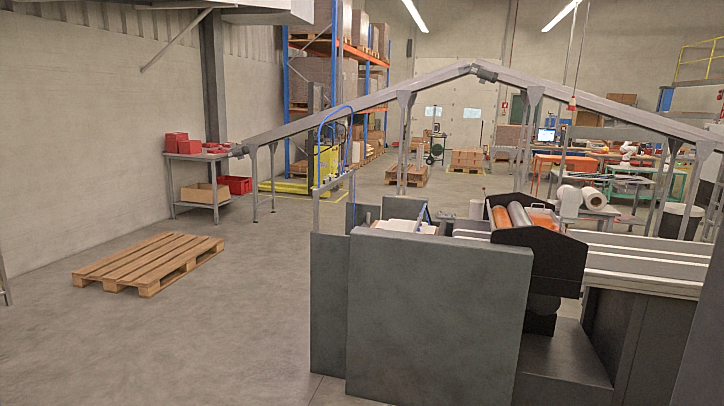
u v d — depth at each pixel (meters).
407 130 5.288
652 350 2.041
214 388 2.427
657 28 12.423
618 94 12.759
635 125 4.602
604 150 7.559
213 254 4.390
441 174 9.802
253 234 5.127
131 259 3.891
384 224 2.622
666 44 12.462
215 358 2.702
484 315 2.060
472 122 14.428
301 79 8.228
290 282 3.843
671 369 2.039
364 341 2.285
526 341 2.505
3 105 3.512
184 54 5.658
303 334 3.010
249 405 2.304
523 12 13.250
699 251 2.332
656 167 7.625
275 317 3.227
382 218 3.017
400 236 2.109
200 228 5.284
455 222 2.753
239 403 2.316
